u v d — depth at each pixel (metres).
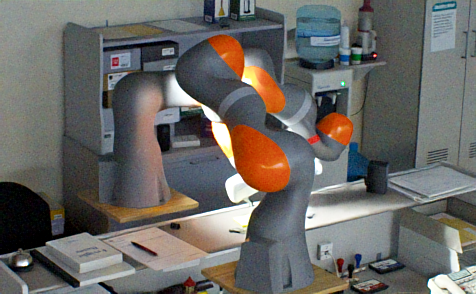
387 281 4.181
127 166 3.828
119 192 3.864
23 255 3.338
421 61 6.726
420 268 4.242
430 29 6.689
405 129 6.936
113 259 3.362
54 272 3.328
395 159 7.056
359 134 7.308
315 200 4.016
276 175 3.114
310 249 4.151
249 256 3.176
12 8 5.699
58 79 5.958
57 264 3.355
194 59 3.366
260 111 3.243
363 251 4.314
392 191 4.129
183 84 3.370
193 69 3.355
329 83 6.568
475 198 4.311
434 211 4.405
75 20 5.926
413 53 6.774
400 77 6.905
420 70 6.745
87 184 5.850
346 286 3.279
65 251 3.376
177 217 5.996
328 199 4.029
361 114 7.274
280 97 3.738
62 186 6.138
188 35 5.847
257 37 6.401
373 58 6.965
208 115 3.579
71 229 6.013
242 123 3.199
